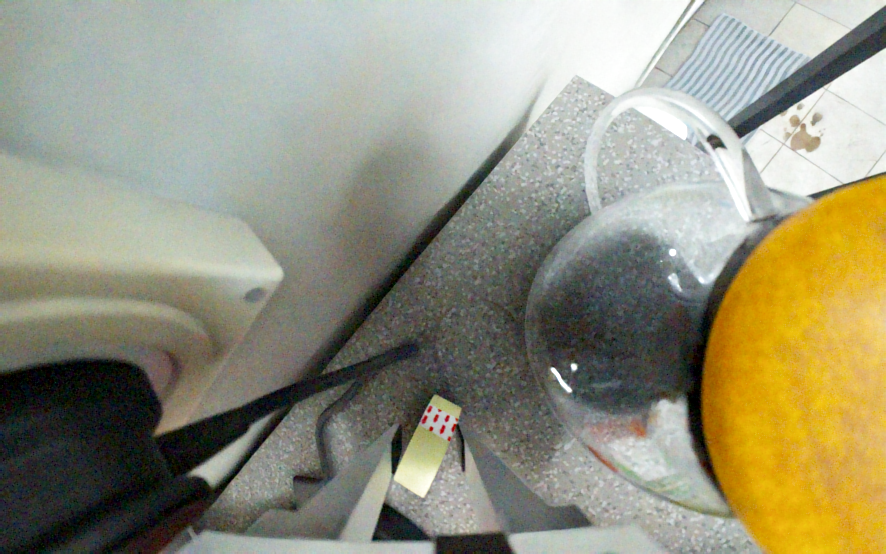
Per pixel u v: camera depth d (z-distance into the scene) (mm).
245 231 71
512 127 200
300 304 144
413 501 173
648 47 422
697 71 870
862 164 704
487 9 92
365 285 199
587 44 193
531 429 157
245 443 238
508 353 165
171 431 51
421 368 179
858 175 706
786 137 779
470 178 210
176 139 51
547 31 135
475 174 213
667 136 147
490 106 150
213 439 55
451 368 174
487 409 165
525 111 197
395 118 100
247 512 214
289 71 60
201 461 51
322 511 60
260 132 65
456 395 172
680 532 128
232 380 140
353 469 87
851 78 722
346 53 67
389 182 129
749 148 813
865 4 713
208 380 73
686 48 890
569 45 169
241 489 217
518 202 170
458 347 174
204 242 54
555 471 151
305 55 60
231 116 57
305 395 88
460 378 172
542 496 151
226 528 220
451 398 172
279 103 63
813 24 763
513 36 116
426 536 169
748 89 817
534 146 170
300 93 66
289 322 148
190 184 60
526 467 156
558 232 162
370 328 192
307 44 58
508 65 132
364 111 86
